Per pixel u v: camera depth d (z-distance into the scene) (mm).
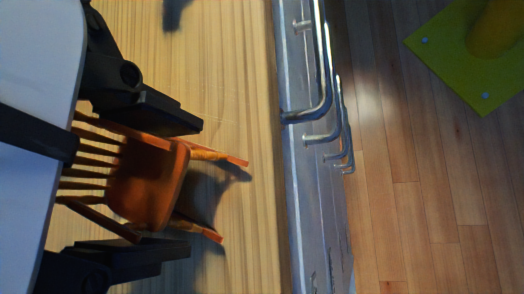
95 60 99
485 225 863
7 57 65
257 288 151
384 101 1015
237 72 176
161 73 195
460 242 876
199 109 180
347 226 848
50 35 74
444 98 957
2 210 62
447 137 934
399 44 1032
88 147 130
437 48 978
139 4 212
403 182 956
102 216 120
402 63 1017
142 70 200
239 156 167
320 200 393
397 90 1007
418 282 892
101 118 129
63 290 85
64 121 75
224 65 180
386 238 940
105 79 102
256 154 163
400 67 1017
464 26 963
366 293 931
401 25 1041
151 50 201
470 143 911
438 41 980
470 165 901
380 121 1007
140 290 172
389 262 925
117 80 107
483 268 847
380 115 1011
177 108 131
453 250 878
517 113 886
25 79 68
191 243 167
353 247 966
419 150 954
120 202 140
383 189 967
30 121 66
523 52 897
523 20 714
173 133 149
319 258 331
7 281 62
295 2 387
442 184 916
